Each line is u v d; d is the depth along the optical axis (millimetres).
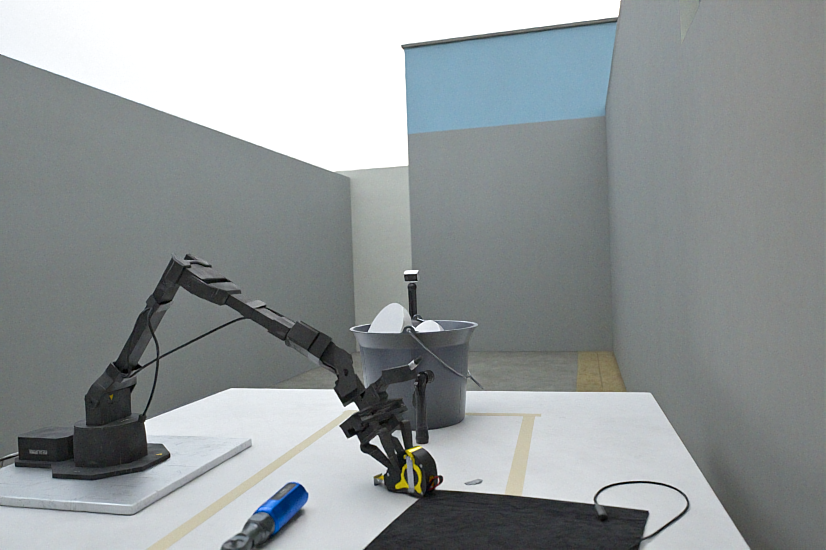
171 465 1192
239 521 955
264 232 6088
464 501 993
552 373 6233
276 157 6377
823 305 863
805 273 929
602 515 894
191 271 1134
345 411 1670
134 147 4337
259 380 5903
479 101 7925
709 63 1551
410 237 8199
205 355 5076
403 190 8208
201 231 5077
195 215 5005
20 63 3455
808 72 888
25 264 3451
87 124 3923
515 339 7882
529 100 7767
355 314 8420
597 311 7620
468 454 1252
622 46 4417
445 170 8059
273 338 6196
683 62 1928
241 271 5655
